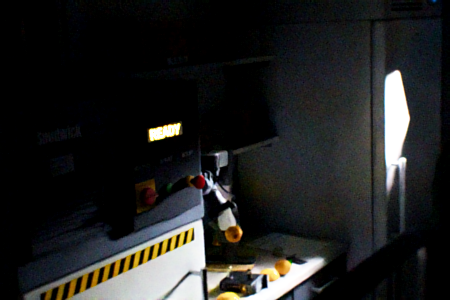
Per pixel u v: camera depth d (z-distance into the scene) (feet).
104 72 7.792
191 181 6.772
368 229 9.678
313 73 9.749
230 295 7.725
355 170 9.639
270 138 9.948
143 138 6.242
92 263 5.895
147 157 6.303
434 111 10.864
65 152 5.561
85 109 5.710
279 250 9.208
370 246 9.705
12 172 5.149
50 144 5.429
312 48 9.693
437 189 1.843
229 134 9.626
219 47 8.966
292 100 10.006
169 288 6.746
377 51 9.176
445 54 11.427
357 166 9.612
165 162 6.516
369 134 9.434
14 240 5.203
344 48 9.428
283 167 10.277
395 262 1.582
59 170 5.519
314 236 10.180
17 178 5.189
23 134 5.210
